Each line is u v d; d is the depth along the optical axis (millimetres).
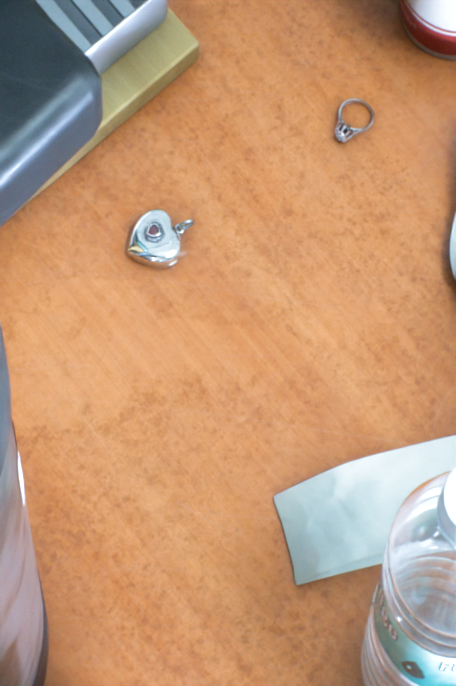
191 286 1039
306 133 1074
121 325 1029
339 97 1082
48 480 997
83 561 982
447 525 782
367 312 1035
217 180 1062
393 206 1058
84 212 1053
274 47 1093
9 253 1043
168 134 1072
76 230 1049
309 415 1013
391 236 1052
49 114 682
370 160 1068
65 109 685
